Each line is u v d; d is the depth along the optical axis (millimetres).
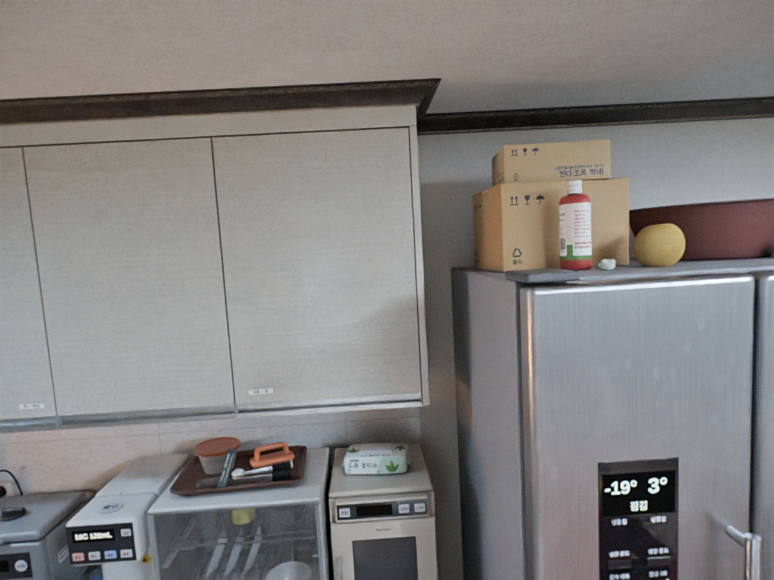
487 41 972
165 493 1298
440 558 1686
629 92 1378
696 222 1121
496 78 1195
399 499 1266
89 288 1242
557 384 830
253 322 1264
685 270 907
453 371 1620
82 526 1196
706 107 1526
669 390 837
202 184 1225
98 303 1247
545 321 818
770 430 850
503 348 985
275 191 1232
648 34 982
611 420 839
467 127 1528
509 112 1491
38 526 1335
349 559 1278
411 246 1257
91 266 1237
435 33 921
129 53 933
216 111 1202
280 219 1239
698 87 1367
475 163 1553
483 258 1290
